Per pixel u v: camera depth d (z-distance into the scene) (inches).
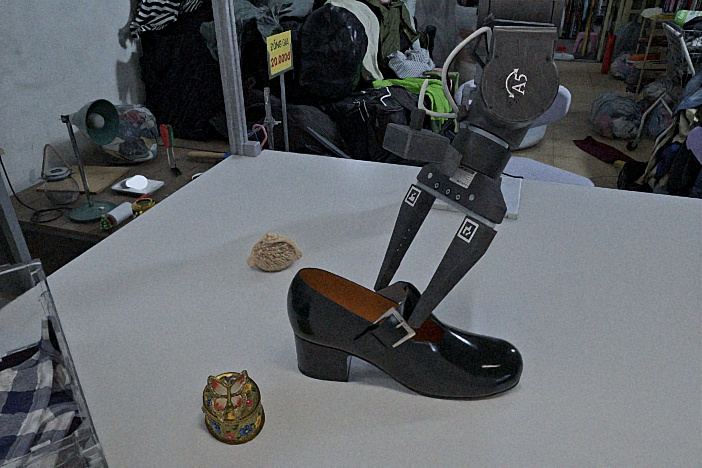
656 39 185.45
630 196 36.83
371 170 41.29
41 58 83.76
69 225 72.49
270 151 45.56
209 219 33.97
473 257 17.95
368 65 117.02
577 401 20.29
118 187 82.87
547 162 141.25
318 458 18.07
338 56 92.56
